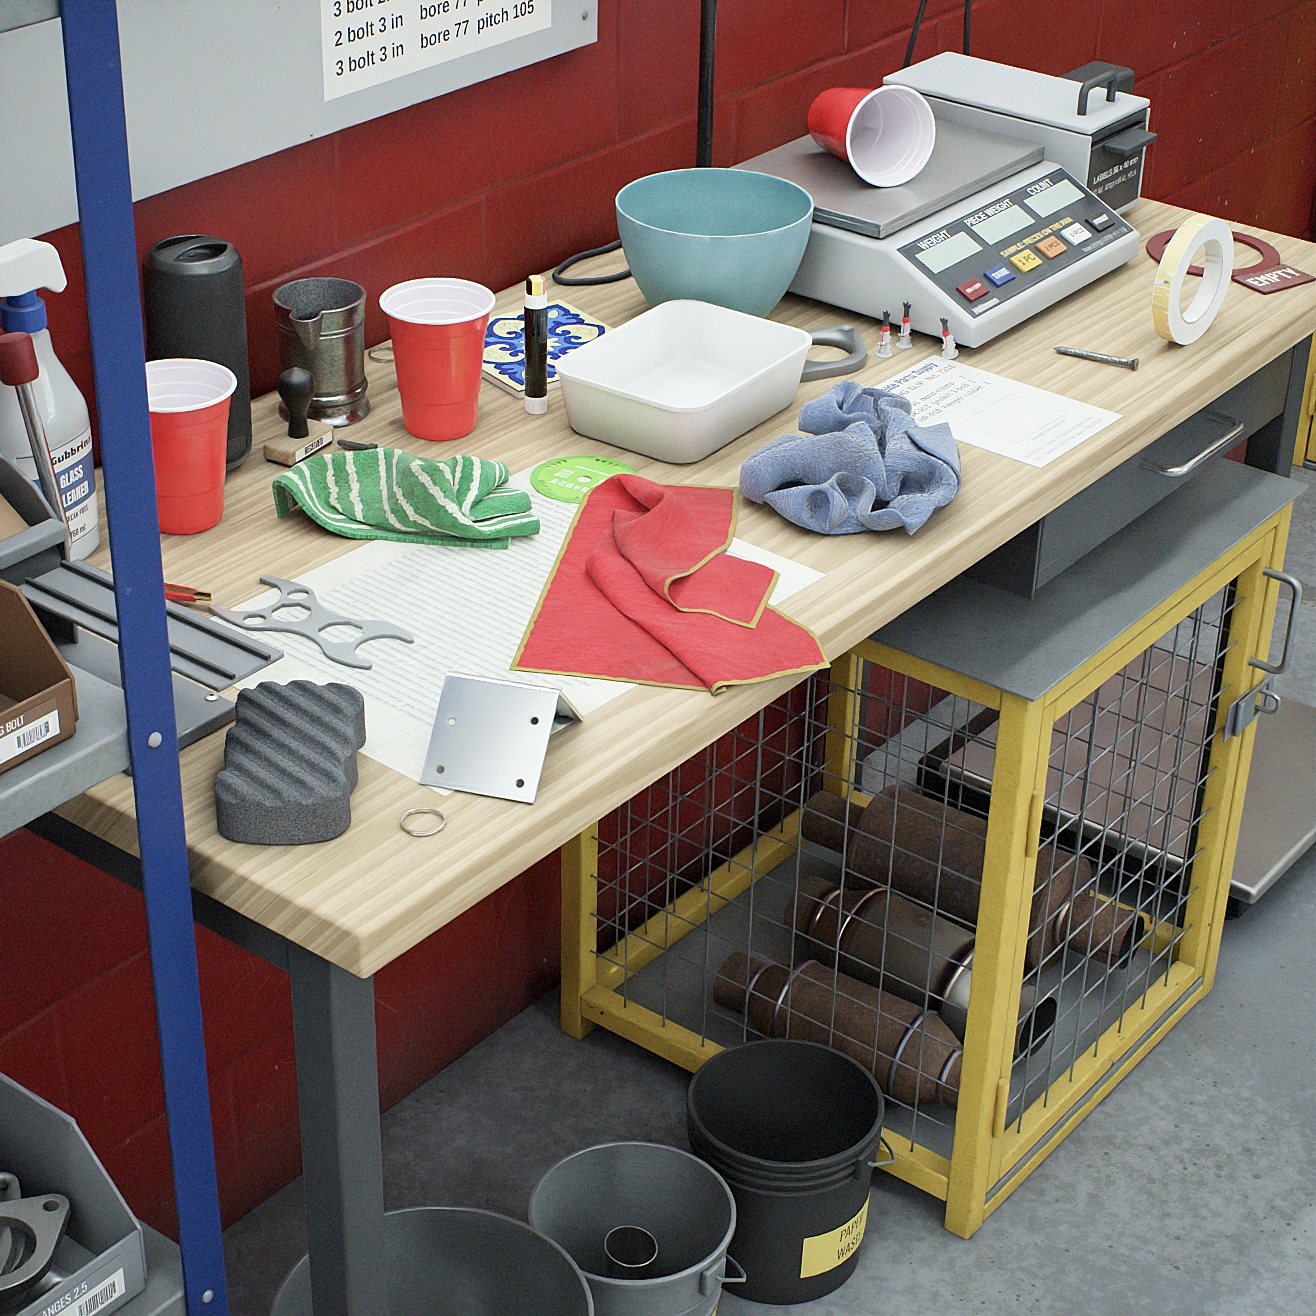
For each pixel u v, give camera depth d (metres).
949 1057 2.686
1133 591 2.450
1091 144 2.552
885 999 2.734
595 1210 2.471
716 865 3.189
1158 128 3.510
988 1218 2.648
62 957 2.273
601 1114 2.779
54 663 1.478
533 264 2.490
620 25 2.474
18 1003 2.246
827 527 2.008
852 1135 2.592
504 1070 2.840
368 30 2.165
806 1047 2.586
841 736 3.169
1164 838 2.935
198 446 1.956
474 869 1.625
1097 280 2.512
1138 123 2.614
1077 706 3.385
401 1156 2.712
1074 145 2.542
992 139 2.563
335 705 1.707
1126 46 3.351
